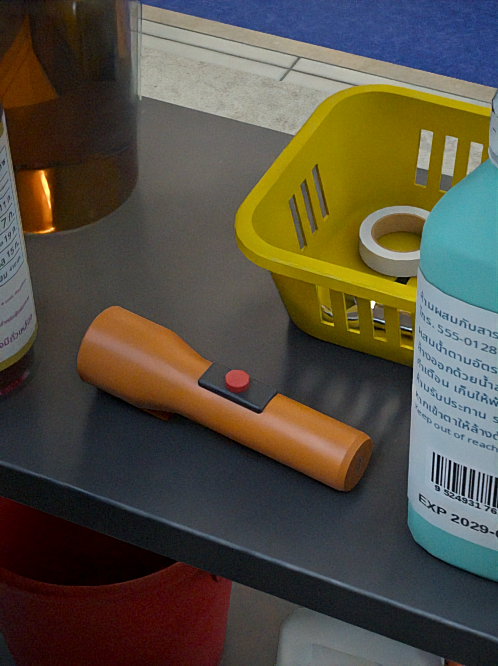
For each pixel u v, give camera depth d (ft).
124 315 3.012
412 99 3.321
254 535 2.823
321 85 6.919
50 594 3.595
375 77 6.949
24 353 3.040
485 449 2.528
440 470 2.615
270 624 4.319
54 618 3.716
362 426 3.002
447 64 6.992
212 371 2.929
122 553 4.457
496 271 2.303
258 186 3.126
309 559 2.781
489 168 2.283
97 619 3.698
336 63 7.022
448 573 2.749
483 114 3.271
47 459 2.969
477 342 2.398
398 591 2.725
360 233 3.315
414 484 2.696
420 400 2.562
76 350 3.175
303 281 3.030
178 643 3.887
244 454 2.961
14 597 3.718
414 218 3.353
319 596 2.785
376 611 2.740
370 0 7.382
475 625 2.669
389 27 7.215
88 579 4.438
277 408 2.878
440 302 2.397
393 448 2.960
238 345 3.170
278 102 6.838
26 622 3.788
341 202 3.385
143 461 2.957
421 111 3.325
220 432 2.934
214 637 4.044
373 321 3.165
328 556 2.784
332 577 2.751
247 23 7.277
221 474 2.928
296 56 7.081
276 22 7.275
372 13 7.302
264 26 7.254
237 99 6.864
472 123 3.287
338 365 3.120
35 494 2.978
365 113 3.358
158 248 3.389
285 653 3.317
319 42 7.147
